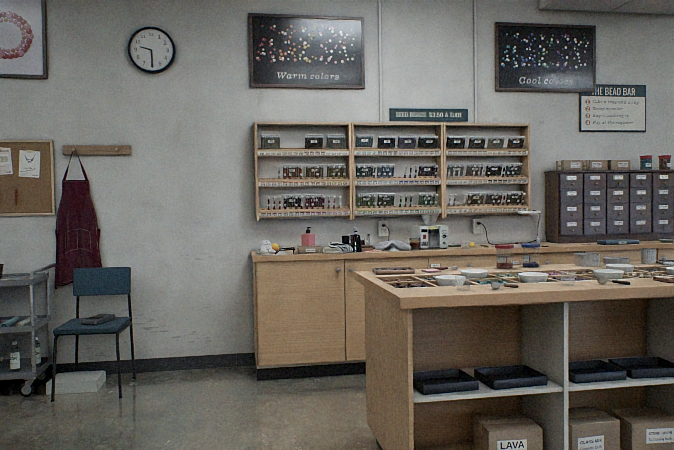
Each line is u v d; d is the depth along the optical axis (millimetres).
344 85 4799
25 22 4390
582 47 5140
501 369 2753
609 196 4996
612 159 5243
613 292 2518
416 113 4915
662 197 5079
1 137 4406
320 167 4708
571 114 5163
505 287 2589
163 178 4610
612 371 2750
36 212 4453
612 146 5239
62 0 4442
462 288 2580
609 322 3013
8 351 4466
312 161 4783
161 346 4652
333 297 4370
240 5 4661
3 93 4397
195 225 4663
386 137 4741
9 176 4413
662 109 5308
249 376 4476
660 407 2963
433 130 4943
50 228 4485
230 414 3682
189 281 4670
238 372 4586
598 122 5192
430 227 4625
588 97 5168
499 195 4969
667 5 5022
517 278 2924
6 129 4409
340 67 4794
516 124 4921
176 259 4648
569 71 5128
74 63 4472
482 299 2420
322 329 4365
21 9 4383
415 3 4895
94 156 4519
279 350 4317
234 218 4711
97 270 4410
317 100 4788
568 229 4944
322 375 4447
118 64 4525
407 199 4927
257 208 4590
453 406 2888
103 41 4501
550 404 2668
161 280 4634
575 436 2649
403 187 4917
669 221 5099
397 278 2966
